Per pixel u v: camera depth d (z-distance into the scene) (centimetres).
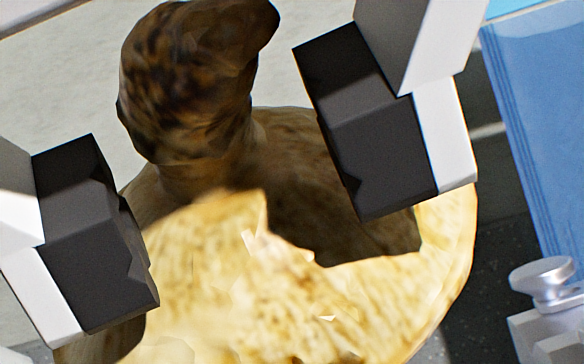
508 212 72.1
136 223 17.6
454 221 18.3
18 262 15.6
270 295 17.0
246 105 16.9
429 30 14.3
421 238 17.6
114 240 15.6
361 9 15.9
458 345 73.6
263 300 17.0
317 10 73.0
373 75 15.3
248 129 17.4
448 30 14.3
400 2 14.7
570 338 42.8
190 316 17.2
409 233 17.6
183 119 15.9
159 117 16.1
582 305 46.0
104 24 78.6
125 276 16.0
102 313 16.3
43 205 16.0
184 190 17.5
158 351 17.4
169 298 17.3
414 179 15.6
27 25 12.8
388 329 17.4
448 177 15.7
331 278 17.1
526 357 46.3
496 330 72.4
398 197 15.8
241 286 17.0
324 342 17.3
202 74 15.4
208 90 15.5
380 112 15.0
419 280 17.4
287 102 75.4
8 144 16.6
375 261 17.2
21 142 83.5
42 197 16.1
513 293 71.3
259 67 75.4
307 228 17.1
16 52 81.7
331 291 17.1
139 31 16.0
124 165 81.0
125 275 16.0
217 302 17.1
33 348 85.7
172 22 15.5
